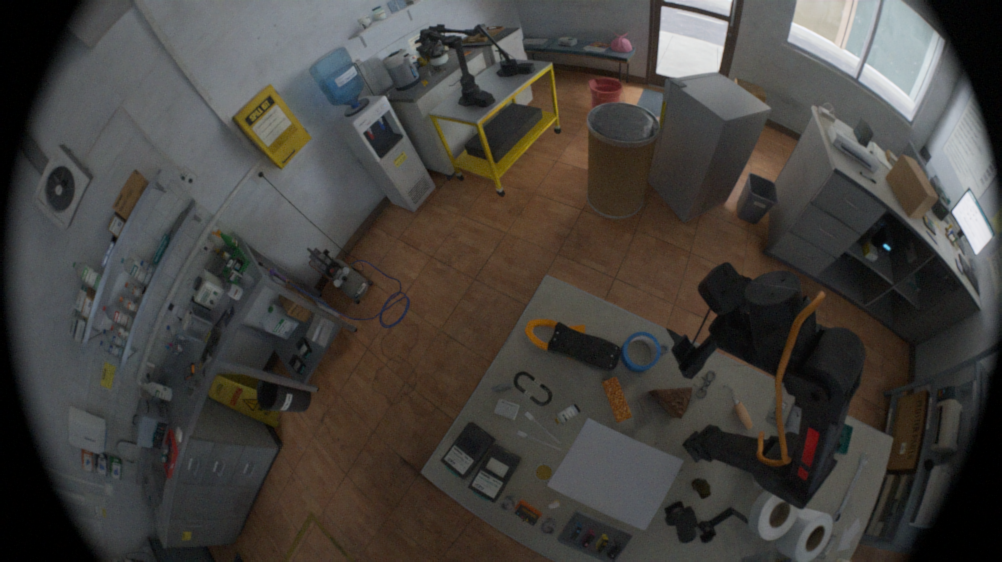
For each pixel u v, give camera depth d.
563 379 0.733
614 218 1.866
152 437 0.677
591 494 0.565
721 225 1.655
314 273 2.034
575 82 2.841
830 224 0.902
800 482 0.174
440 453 0.696
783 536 0.301
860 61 0.715
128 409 0.663
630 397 0.668
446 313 1.801
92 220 0.418
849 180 0.666
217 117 0.969
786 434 0.260
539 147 2.369
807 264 1.191
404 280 1.997
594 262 1.749
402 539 1.144
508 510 0.556
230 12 0.683
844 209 0.779
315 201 1.819
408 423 1.504
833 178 0.743
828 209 0.864
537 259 1.846
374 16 1.406
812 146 0.942
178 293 1.060
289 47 1.126
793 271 1.357
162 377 0.965
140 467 0.631
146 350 0.845
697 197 1.496
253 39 0.907
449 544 1.107
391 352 1.749
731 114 1.010
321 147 1.681
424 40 1.495
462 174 2.402
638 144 1.302
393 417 1.536
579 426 0.664
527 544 0.529
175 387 0.946
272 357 1.860
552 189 2.103
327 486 1.357
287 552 1.078
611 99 2.207
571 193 2.048
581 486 0.582
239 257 1.266
